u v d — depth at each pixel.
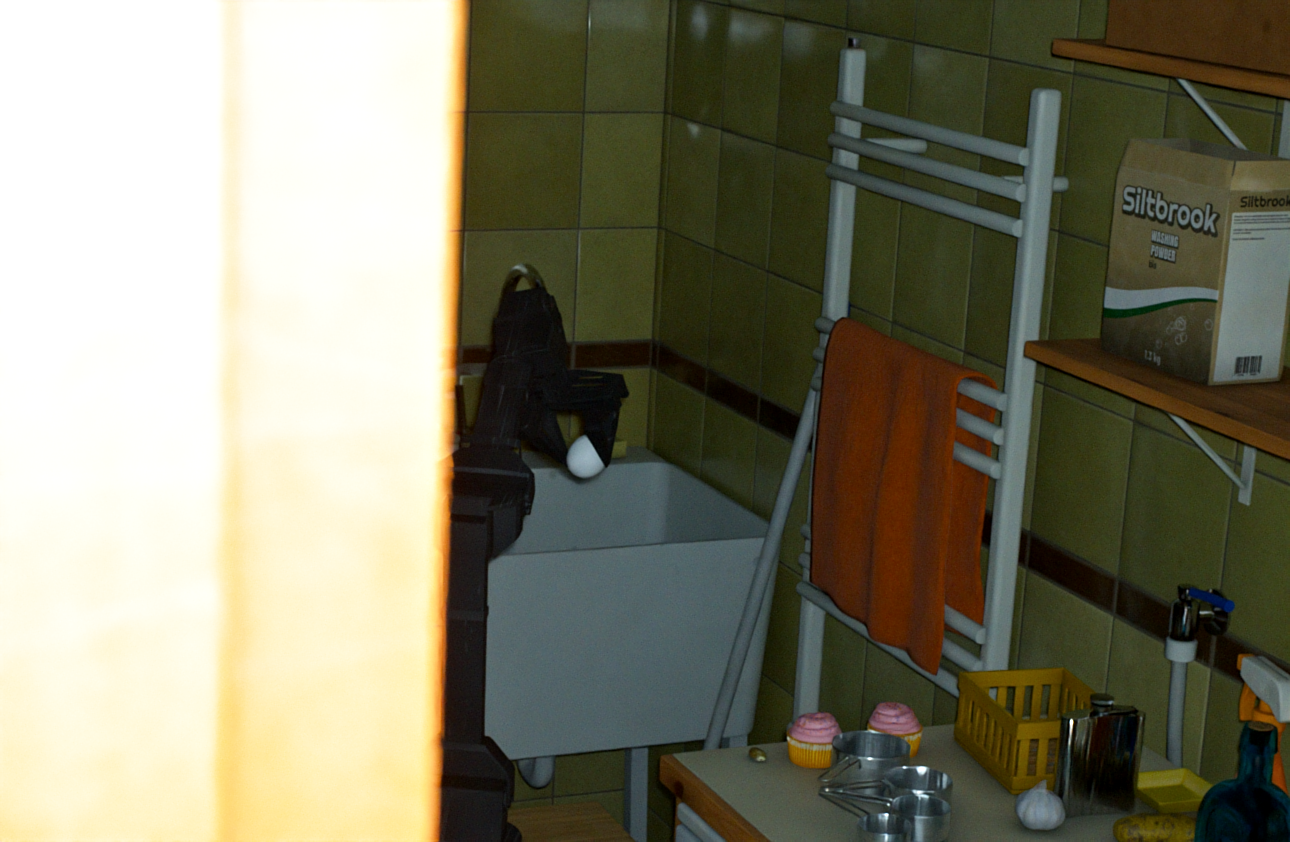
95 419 0.278
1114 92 2.949
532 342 2.564
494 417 2.505
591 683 3.735
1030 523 3.176
